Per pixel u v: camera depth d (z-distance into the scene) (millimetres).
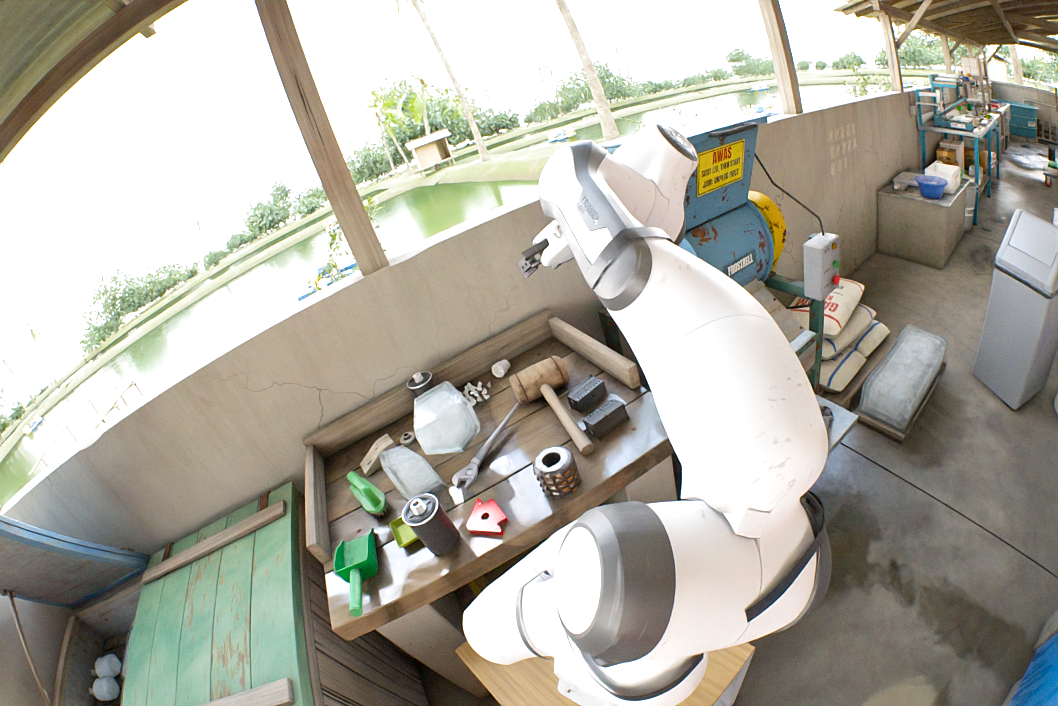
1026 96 3779
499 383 1319
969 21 2291
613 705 547
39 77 546
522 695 648
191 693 561
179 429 1059
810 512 253
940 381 1488
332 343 1223
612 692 243
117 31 607
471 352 1352
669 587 199
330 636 844
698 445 239
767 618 211
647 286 307
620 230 328
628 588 198
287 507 1099
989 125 2237
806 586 225
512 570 516
